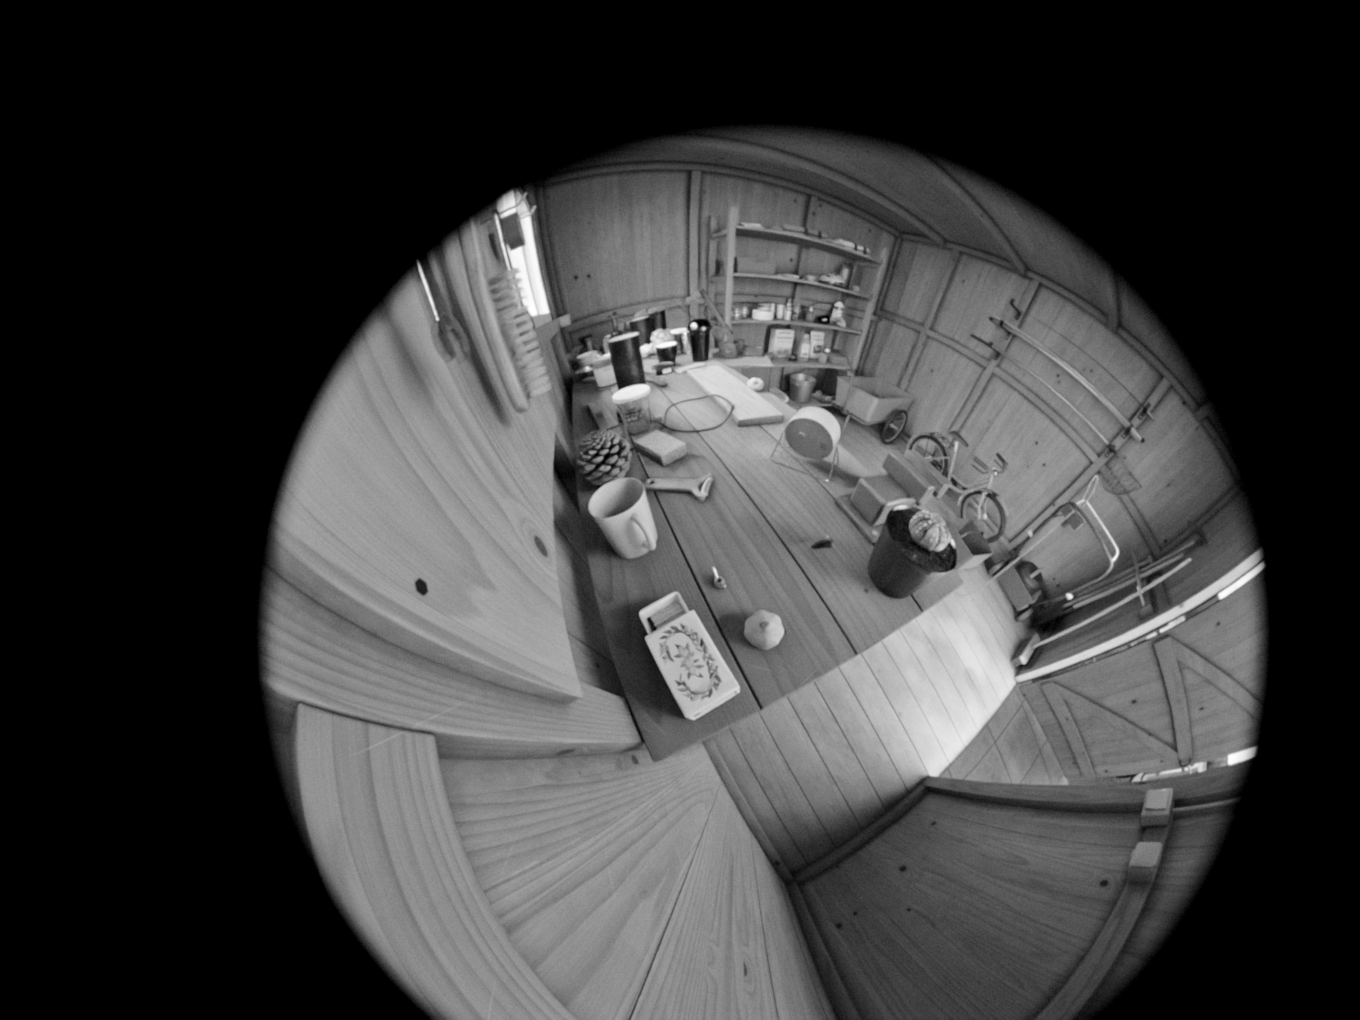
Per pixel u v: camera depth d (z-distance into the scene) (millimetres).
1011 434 1242
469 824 64
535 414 213
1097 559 1017
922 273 748
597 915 101
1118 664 613
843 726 1173
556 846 115
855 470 510
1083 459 808
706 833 436
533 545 170
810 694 1215
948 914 361
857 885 687
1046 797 437
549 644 154
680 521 414
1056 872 235
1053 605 1466
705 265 756
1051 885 217
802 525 431
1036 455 1149
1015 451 1295
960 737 1185
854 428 2156
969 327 894
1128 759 565
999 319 593
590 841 152
